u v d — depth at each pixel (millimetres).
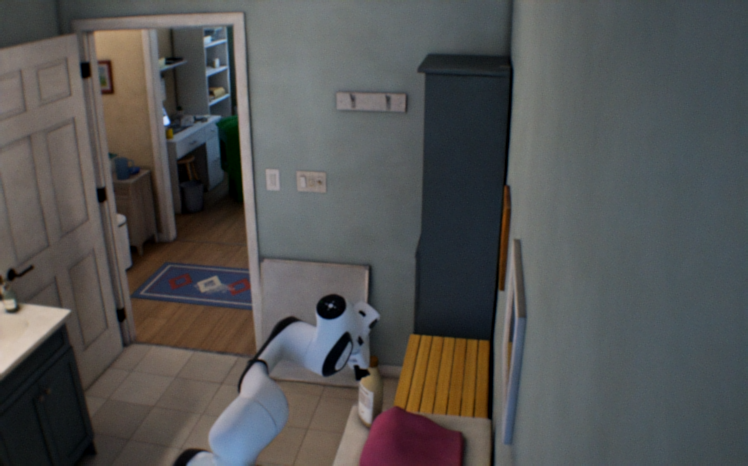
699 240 308
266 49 3374
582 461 569
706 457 269
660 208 385
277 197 3682
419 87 3306
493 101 2747
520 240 1701
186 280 5208
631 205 464
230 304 4841
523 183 1719
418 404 2605
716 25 290
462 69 2712
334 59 3331
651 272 397
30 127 3151
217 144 7360
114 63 5387
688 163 332
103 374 3987
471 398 2636
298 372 4041
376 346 3930
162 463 3257
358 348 1624
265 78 3435
